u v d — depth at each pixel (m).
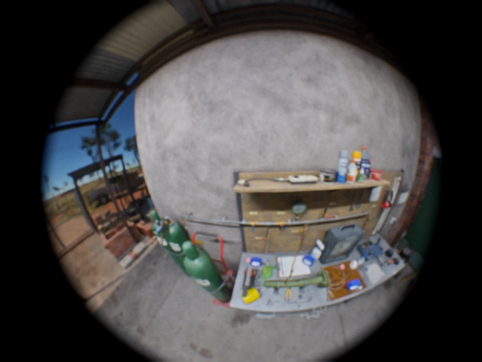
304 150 0.616
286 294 0.514
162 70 0.539
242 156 0.708
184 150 0.772
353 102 0.404
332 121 0.505
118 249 1.190
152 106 0.682
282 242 0.865
